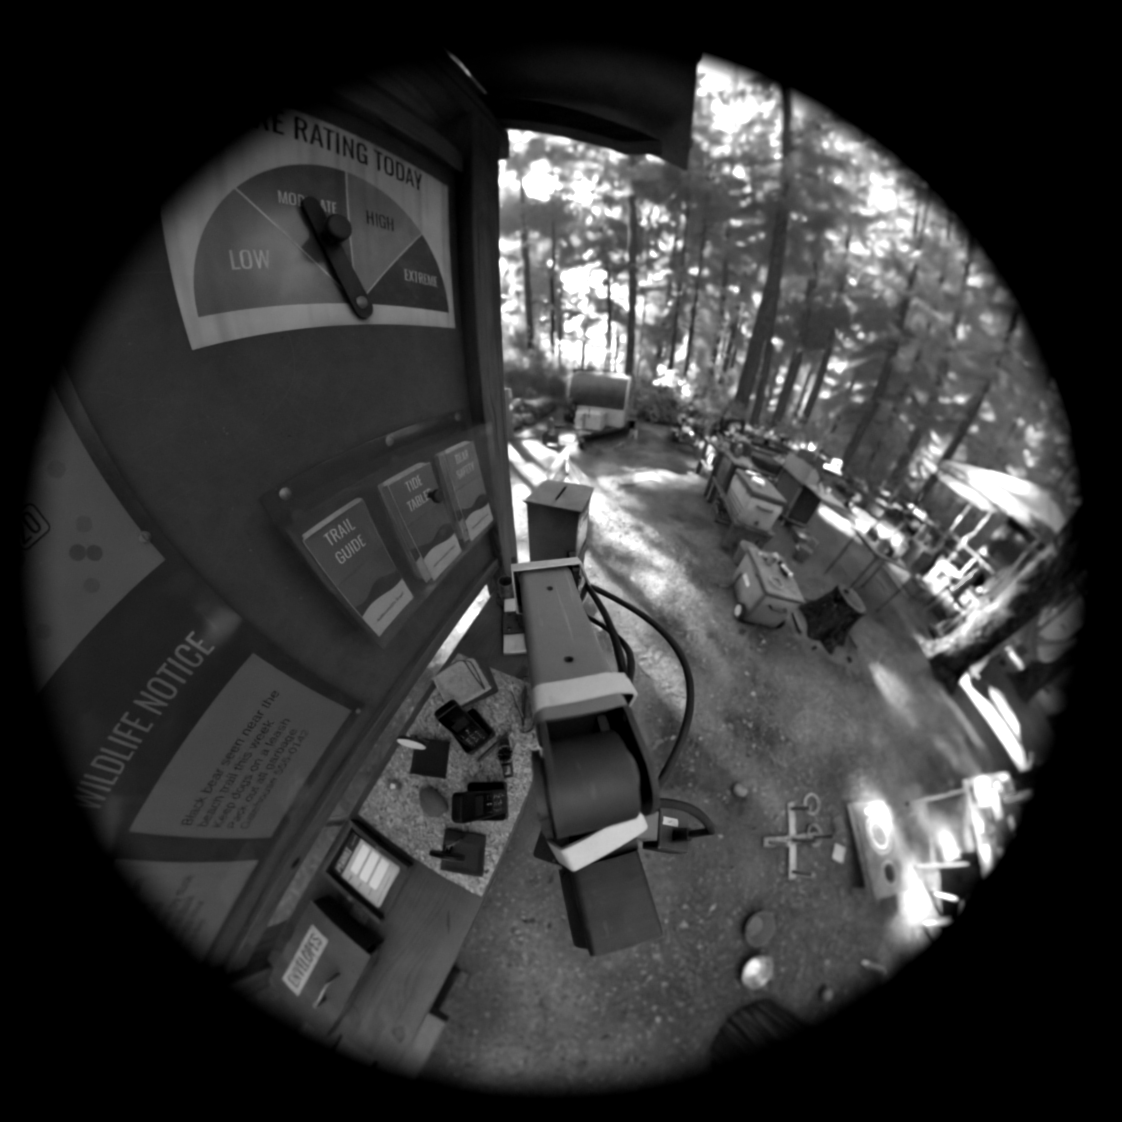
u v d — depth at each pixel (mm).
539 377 8908
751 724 1176
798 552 2376
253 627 187
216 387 94
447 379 390
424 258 215
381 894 198
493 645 663
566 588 248
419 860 270
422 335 296
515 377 8174
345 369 216
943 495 5841
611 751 109
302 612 254
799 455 2670
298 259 90
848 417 7706
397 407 318
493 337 407
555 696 142
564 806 88
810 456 2403
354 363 223
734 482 2434
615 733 123
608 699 138
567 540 1015
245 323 88
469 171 135
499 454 592
